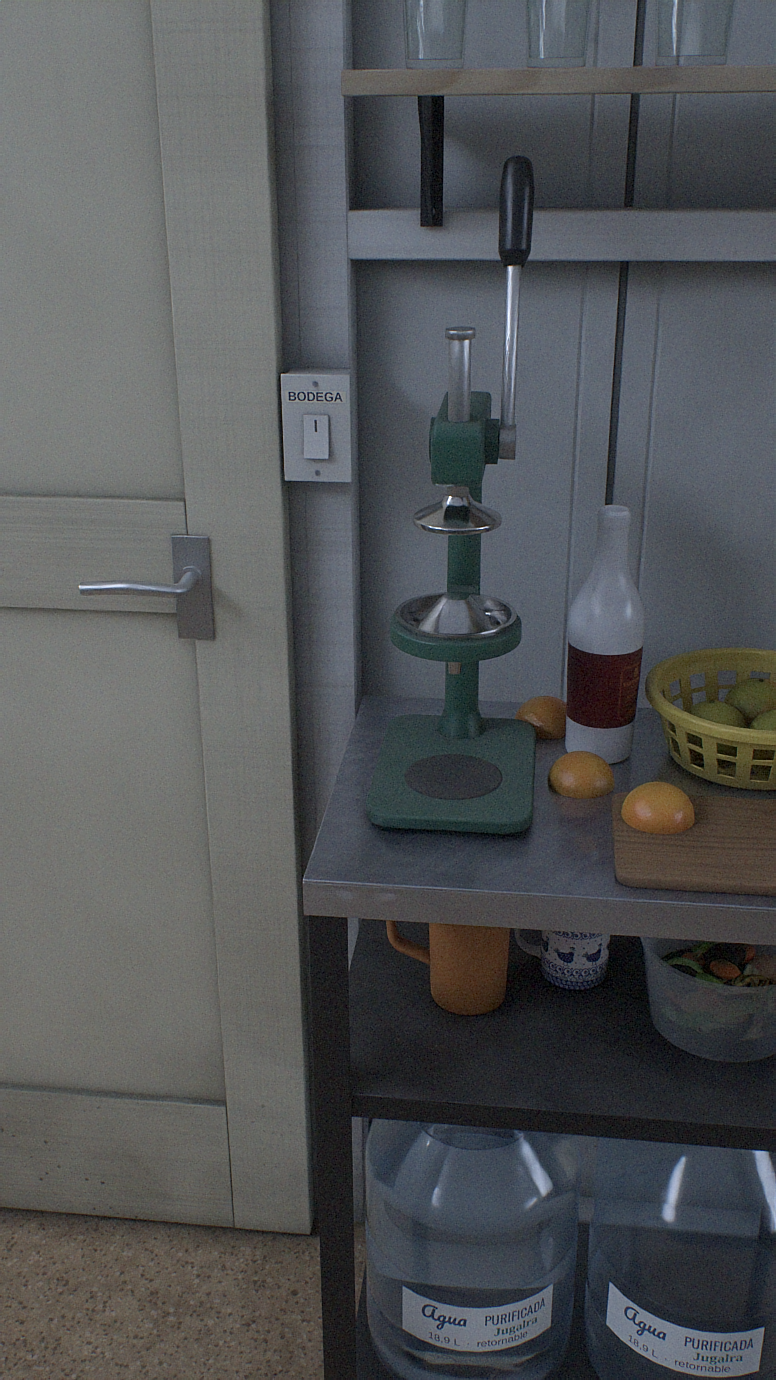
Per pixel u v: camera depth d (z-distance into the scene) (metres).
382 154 1.476
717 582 1.624
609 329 1.521
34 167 1.451
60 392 1.548
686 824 1.342
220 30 1.361
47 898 1.838
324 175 1.444
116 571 1.615
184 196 1.430
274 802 1.717
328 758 1.729
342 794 1.441
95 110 1.420
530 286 1.513
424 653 1.306
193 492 1.562
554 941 1.532
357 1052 1.455
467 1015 1.511
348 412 1.495
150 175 1.439
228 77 1.378
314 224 1.465
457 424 1.256
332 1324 1.526
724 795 1.433
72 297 1.502
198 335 1.488
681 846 1.314
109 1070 1.948
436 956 1.498
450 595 1.344
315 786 1.748
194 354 1.497
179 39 1.369
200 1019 1.890
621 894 1.259
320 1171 1.437
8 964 1.892
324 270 1.484
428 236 1.457
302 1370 1.816
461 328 1.239
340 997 1.342
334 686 1.687
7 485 1.602
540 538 1.629
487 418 1.311
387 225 1.458
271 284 1.456
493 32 1.415
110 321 1.508
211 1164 1.978
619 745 1.490
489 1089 1.400
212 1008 1.880
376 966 1.597
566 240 1.442
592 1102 1.382
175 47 1.373
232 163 1.411
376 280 1.531
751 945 1.630
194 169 1.418
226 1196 2.000
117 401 1.544
